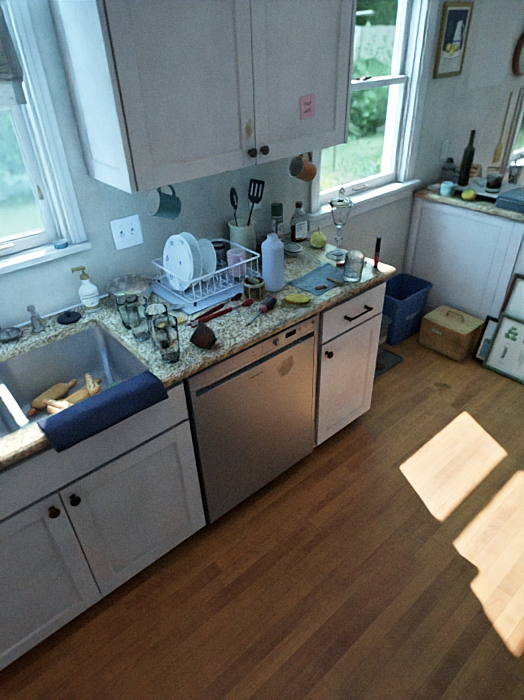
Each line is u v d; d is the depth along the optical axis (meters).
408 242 3.191
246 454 1.880
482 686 1.517
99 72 1.314
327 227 2.597
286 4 1.526
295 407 1.973
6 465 1.183
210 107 1.501
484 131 3.262
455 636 1.643
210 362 1.507
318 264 2.068
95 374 1.825
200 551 1.943
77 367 1.771
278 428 1.954
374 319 2.103
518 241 2.636
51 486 1.321
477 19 2.704
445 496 2.130
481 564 1.858
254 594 1.788
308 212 2.449
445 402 2.657
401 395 2.719
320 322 1.866
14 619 1.446
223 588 1.811
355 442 2.424
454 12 2.534
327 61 1.730
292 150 1.787
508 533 1.966
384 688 1.521
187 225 2.000
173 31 1.331
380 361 2.994
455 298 3.092
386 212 2.900
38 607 1.491
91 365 1.807
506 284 2.785
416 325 3.210
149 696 1.523
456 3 2.499
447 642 1.628
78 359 1.761
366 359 2.220
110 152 1.457
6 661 1.488
